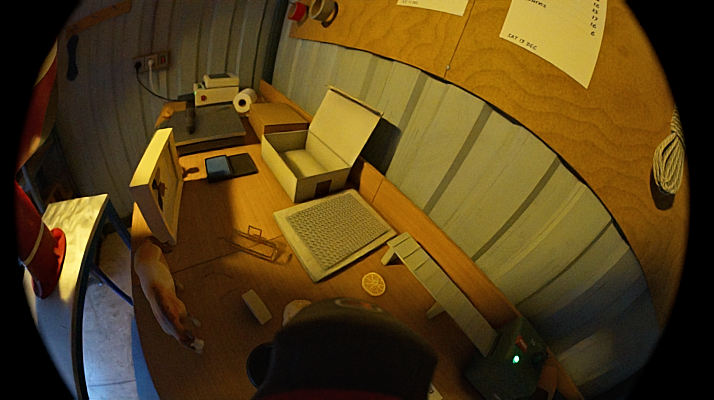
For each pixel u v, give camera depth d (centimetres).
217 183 45.8
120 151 67.5
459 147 42.0
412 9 35.9
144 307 19.0
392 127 55.2
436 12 32.1
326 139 60.2
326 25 60.6
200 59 76.7
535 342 21.3
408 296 38.7
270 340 25.4
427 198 52.5
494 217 39.1
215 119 59.5
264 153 56.7
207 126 54.6
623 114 9.2
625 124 9.4
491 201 39.0
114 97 47.4
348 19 52.1
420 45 39.1
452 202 48.6
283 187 51.4
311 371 5.1
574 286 24.4
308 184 47.9
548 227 29.4
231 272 31.4
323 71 71.4
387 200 53.1
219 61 84.8
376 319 6.2
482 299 36.7
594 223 19.8
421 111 48.5
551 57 18.2
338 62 65.2
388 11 41.0
